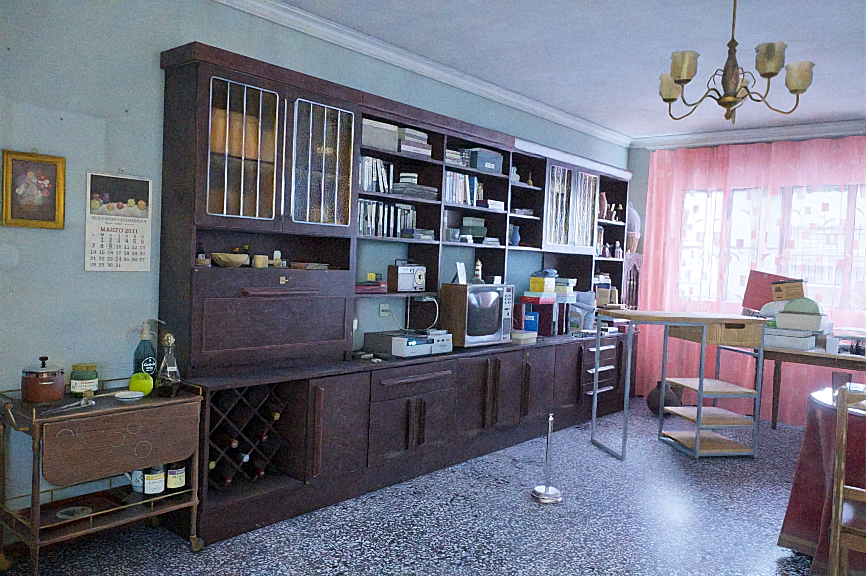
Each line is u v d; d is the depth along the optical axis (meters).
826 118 5.582
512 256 5.422
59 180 2.815
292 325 3.419
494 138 4.628
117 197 3.006
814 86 4.652
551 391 5.127
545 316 5.463
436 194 4.264
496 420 4.554
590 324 5.888
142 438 2.664
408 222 4.280
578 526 3.392
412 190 4.106
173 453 2.768
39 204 2.768
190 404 2.813
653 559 3.046
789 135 5.950
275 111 3.268
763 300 5.753
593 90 5.016
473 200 4.566
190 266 2.997
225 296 3.116
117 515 2.688
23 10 2.685
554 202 5.291
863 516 2.387
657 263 6.540
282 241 3.682
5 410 2.548
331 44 3.884
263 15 3.513
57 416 2.441
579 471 4.296
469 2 3.409
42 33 2.741
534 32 3.810
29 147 2.730
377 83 4.179
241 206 3.150
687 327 4.882
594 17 3.539
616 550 3.125
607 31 3.742
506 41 3.987
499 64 4.459
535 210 5.235
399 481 3.927
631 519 3.517
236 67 3.081
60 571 2.694
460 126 4.339
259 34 3.516
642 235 6.832
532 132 5.540
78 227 2.892
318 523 3.286
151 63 3.091
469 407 4.344
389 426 3.783
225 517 3.047
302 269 3.471
